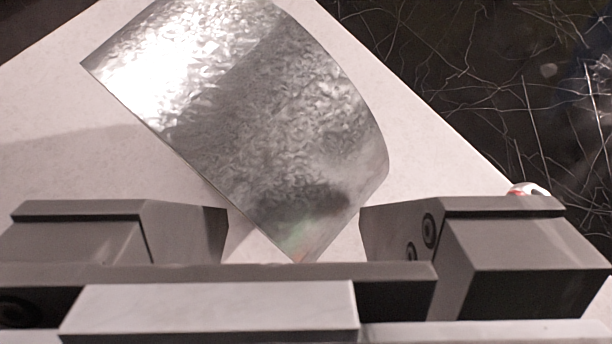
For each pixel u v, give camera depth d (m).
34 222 0.070
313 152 0.132
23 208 0.071
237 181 0.121
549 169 0.276
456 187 0.269
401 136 0.278
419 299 0.057
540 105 0.289
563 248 0.065
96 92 0.280
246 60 0.124
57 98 0.277
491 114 0.286
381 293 0.056
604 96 0.293
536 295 0.065
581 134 0.284
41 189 0.259
